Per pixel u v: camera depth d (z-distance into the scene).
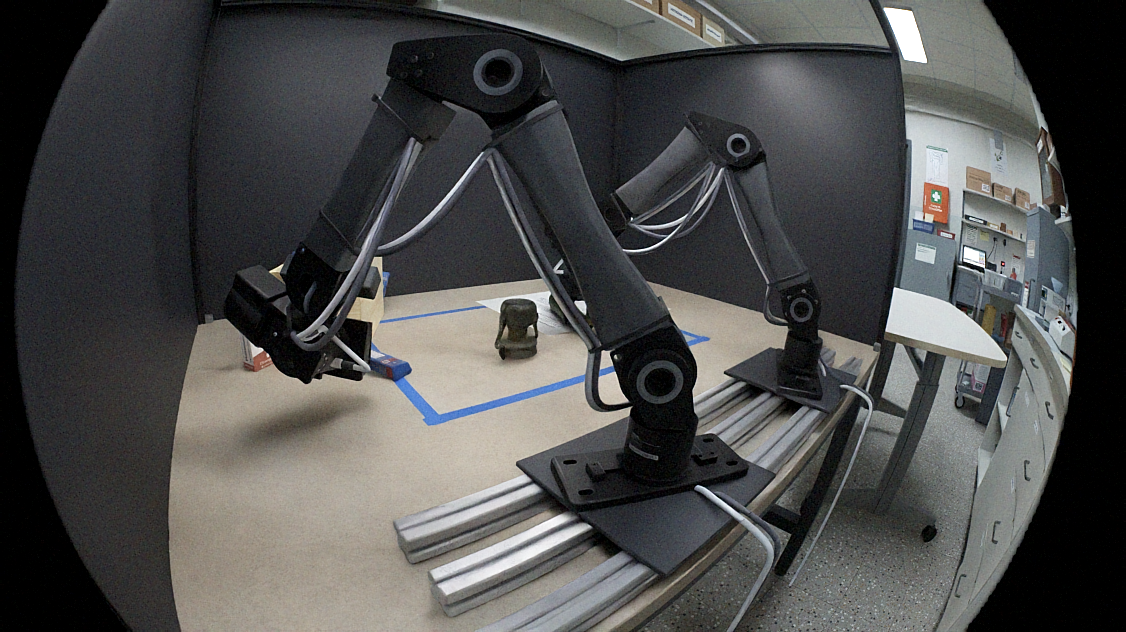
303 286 0.381
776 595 0.978
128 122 0.245
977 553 0.545
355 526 0.339
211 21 0.600
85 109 0.122
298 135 0.858
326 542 0.311
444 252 1.183
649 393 0.337
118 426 0.207
